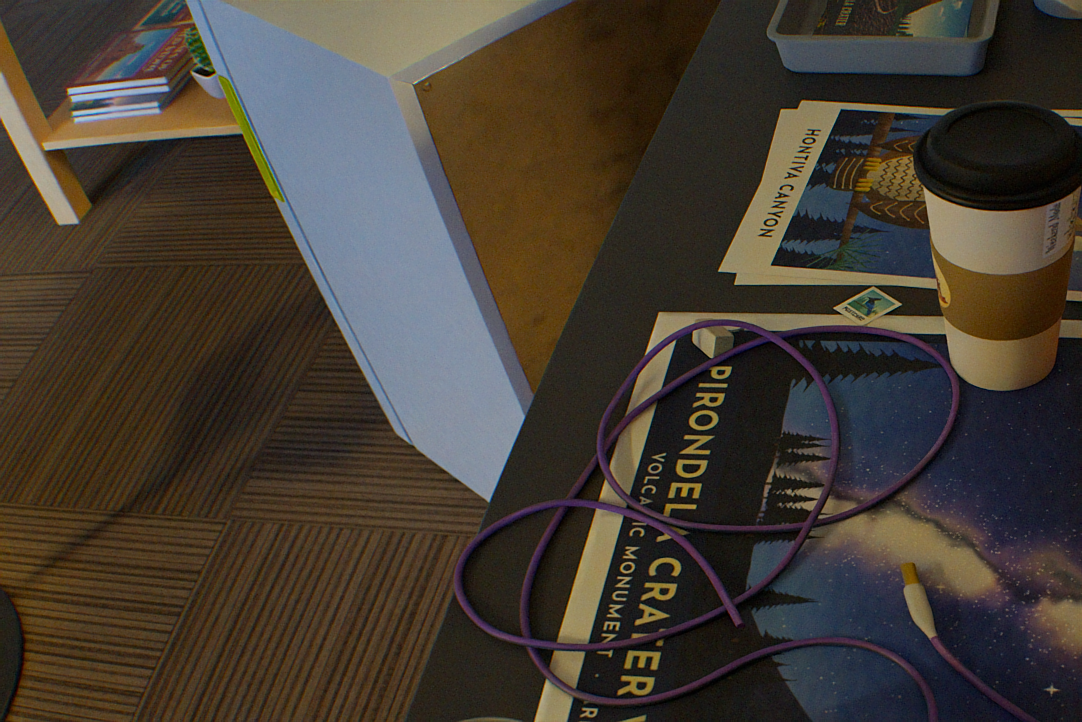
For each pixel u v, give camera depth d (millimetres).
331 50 1125
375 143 1206
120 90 2201
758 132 928
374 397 2008
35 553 1828
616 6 1234
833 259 835
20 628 1729
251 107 1373
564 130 1280
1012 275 675
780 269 830
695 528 699
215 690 1672
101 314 2176
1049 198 633
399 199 1265
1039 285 688
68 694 1666
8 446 1976
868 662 649
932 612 666
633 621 666
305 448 1945
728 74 979
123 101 2198
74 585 1787
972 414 749
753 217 864
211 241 2289
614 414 757
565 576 685
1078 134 658
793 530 698
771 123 935
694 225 863
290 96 1269
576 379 776
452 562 1801
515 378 1430
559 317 1430
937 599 671
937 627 661
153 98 2191
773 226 857
